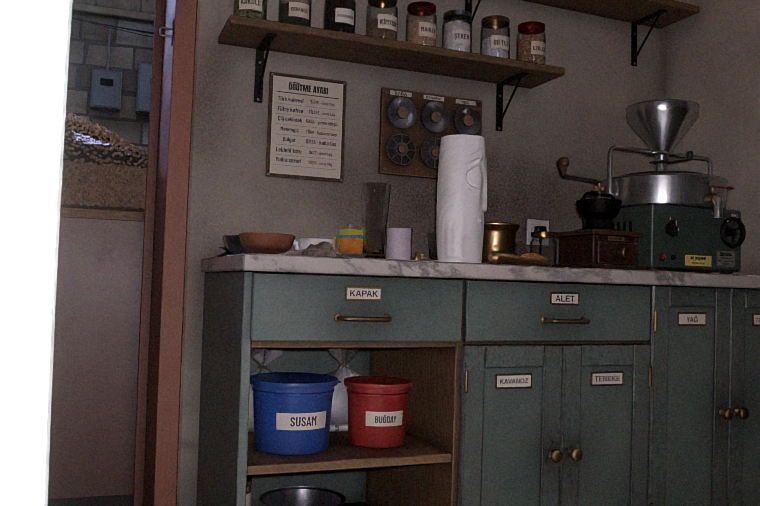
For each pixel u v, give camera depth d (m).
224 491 1.609
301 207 2.128
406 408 1.756
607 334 1.806
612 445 1.806
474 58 2.134
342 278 1.562
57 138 0.156
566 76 2.478
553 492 1.734
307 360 2.110
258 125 2.090
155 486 1.952
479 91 2.354
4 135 0.152
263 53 2.097
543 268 1.714
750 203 2.262
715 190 2.093
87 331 2.249
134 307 2.301
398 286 1.608
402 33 2.262
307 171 2.131
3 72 0.152
